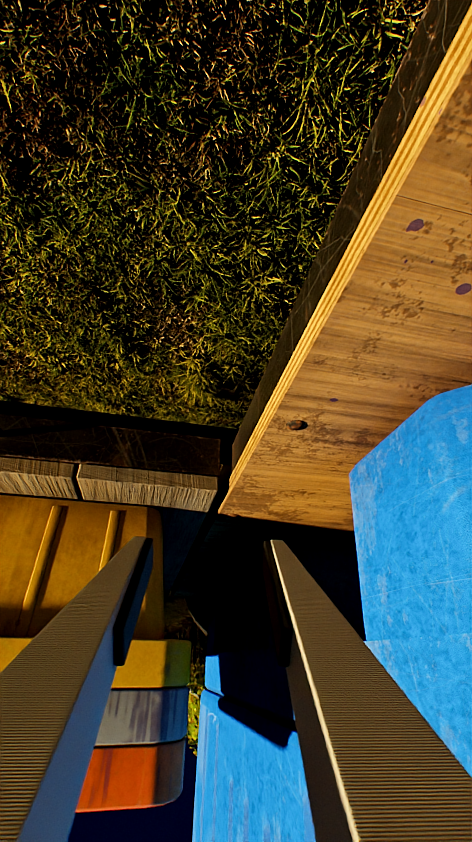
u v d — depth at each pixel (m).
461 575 0.201
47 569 0.401
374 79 0.570
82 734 0.055
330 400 0.280
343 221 0.212
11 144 0.640
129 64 0.557
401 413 0.295
